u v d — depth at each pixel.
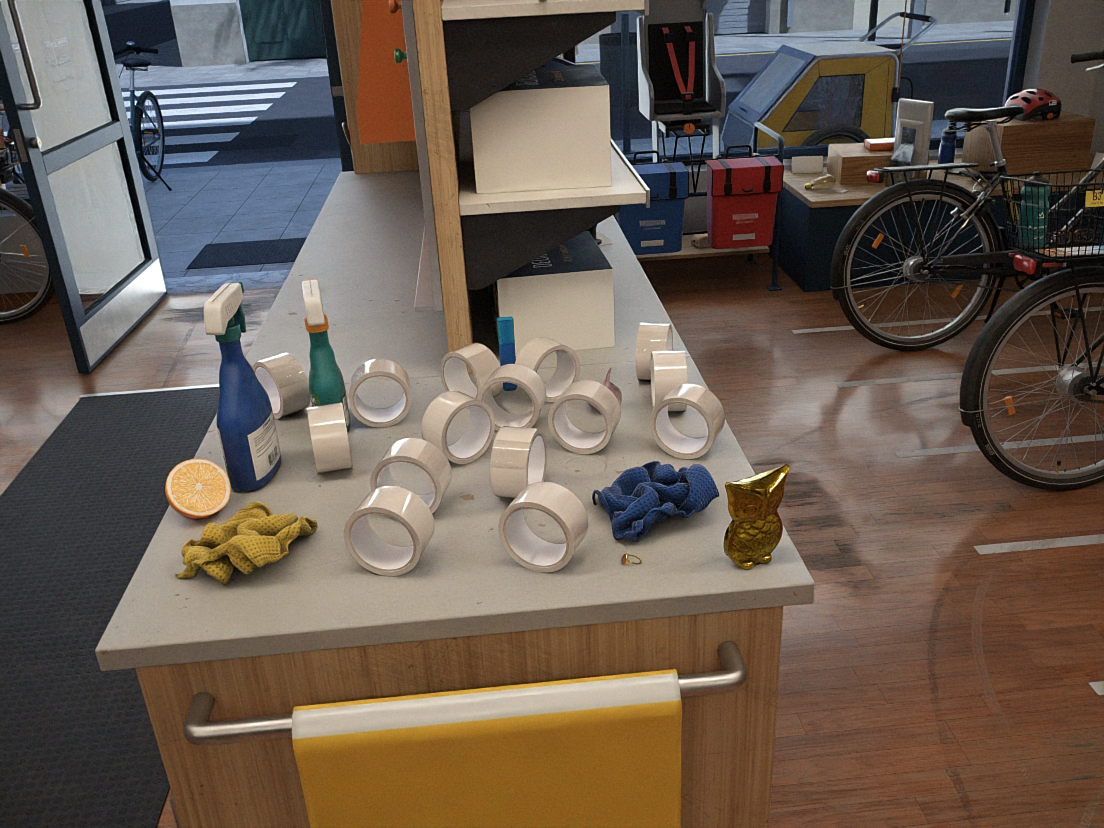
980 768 1.993
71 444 3.490
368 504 1.131
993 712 2.131
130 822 1.959
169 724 1.126
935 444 3.220
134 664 1.074
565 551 1.129
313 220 6.191
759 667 1.172
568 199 1.581
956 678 2.231
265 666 1.104
